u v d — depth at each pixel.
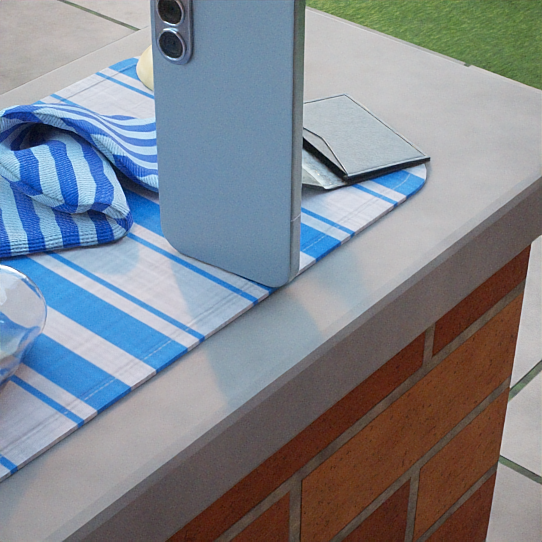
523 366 1.427
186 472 0.511
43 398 0.523
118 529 0.489
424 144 0.693
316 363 0.559
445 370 0.744
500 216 0.647
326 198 0.645
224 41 0.526
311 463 0.660
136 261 0.600
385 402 0.699
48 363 0.541
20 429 0.508
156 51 0.549
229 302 0.576
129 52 0.778
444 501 0.825
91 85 0.739
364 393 0.675
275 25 0.507
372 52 0.780
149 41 0.790
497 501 1.262
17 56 2.023
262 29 0.512
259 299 0.579
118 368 0.539
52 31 2.096
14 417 0.514
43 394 0.525
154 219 0.628
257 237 0.571
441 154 0.684
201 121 0.555
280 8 0.502
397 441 0.731
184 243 0.599
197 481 0.520
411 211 0.640
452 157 0.682
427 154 0.674
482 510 0.888
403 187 0.653
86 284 0.585
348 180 0.653
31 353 0.546
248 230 0.572
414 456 0.759
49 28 2.105
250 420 0.534
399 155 0.671
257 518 0.638
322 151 0.671
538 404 1.376
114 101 0.723
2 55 2.026
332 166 0.667
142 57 0.751
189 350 0.552
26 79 1.961
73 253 0.605
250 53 0.521
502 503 1.260
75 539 0.471
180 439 0.509
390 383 0.695
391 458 0.734
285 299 0.582
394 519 0.773
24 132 0.657
